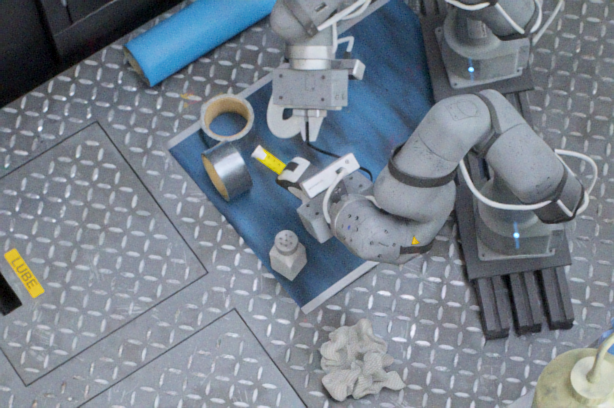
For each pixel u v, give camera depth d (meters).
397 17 3.126
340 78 2.658
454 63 2.994
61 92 3.091
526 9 2.715
